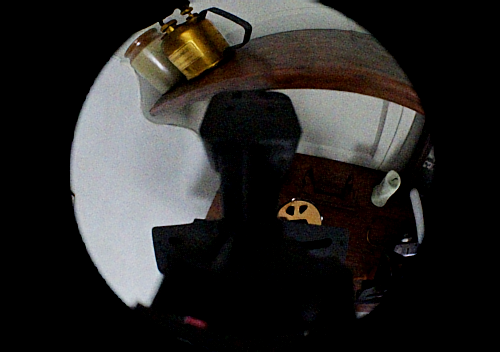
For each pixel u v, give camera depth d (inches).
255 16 4.89
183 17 5.00
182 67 5.21
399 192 9.58
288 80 3.22
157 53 5.57
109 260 12.30
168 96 7.59
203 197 30.11
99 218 12.02
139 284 17.07
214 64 5.31
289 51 3.48
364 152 12.07
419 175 6.69
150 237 20.62
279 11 4.10
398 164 9.73
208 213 20.74
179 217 25.80
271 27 5.31
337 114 10.05
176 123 12.04
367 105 7.49
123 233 15.93
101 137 11.47
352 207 12.45
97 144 11.09
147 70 6.16
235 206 2.82
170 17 4.71
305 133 14.51
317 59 2.71
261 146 2.40
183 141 23.71
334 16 2.88
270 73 3.28
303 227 3.59
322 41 3.18
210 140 2.31
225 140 2.30
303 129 14.07
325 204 14.09
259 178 2.70
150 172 19.73
